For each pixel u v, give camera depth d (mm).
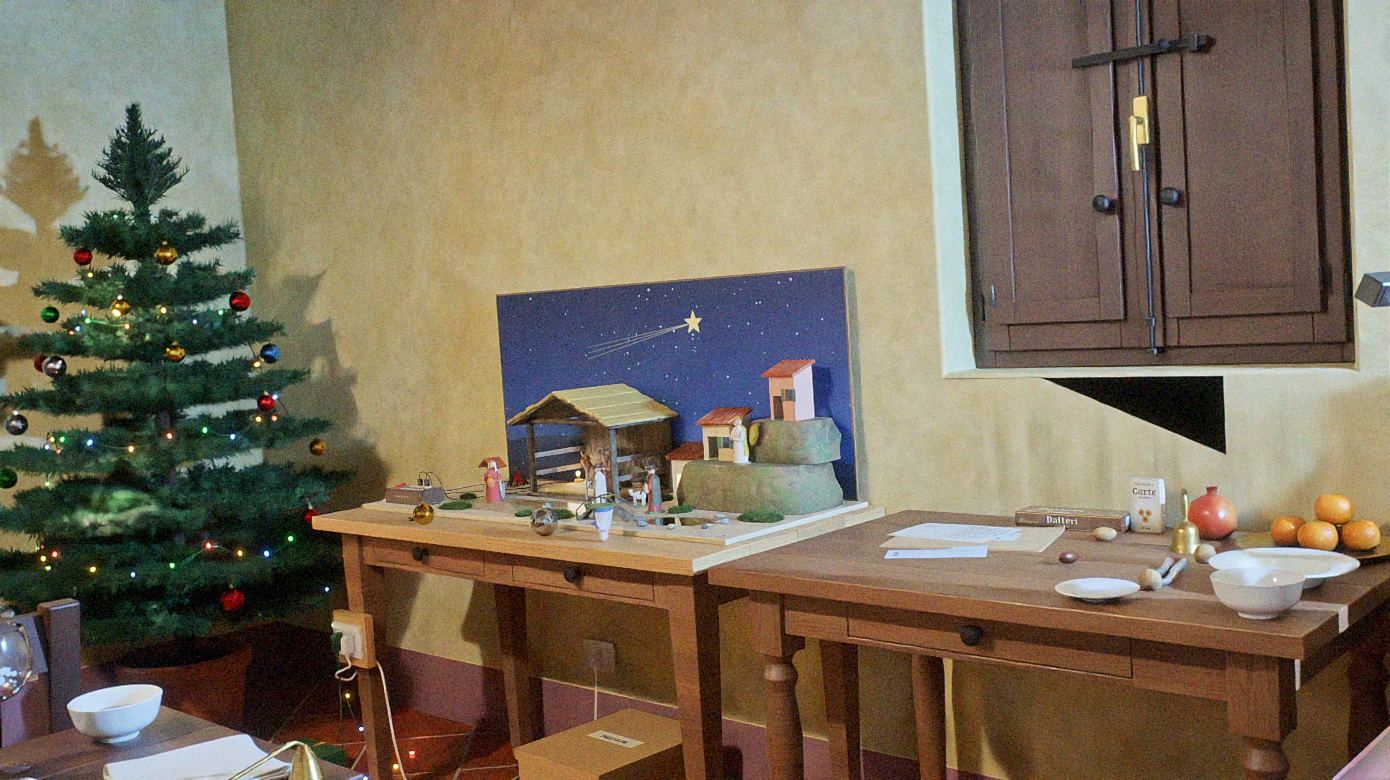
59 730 1620
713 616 2558
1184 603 1884
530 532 2860
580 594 2753
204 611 3595
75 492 3607
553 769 3041
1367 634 2089
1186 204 2489
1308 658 1881
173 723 1552
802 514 2784
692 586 2517
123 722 1474
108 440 3564
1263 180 2398
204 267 3749
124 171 3699
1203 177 2470
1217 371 2395
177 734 1508
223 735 1493
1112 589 1965
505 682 3689
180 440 3463
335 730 4039
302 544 3847
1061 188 2662
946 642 2113
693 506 2958
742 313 3091
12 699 4063
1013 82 2712
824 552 2427
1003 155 2733
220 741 1423
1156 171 2531
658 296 3268
